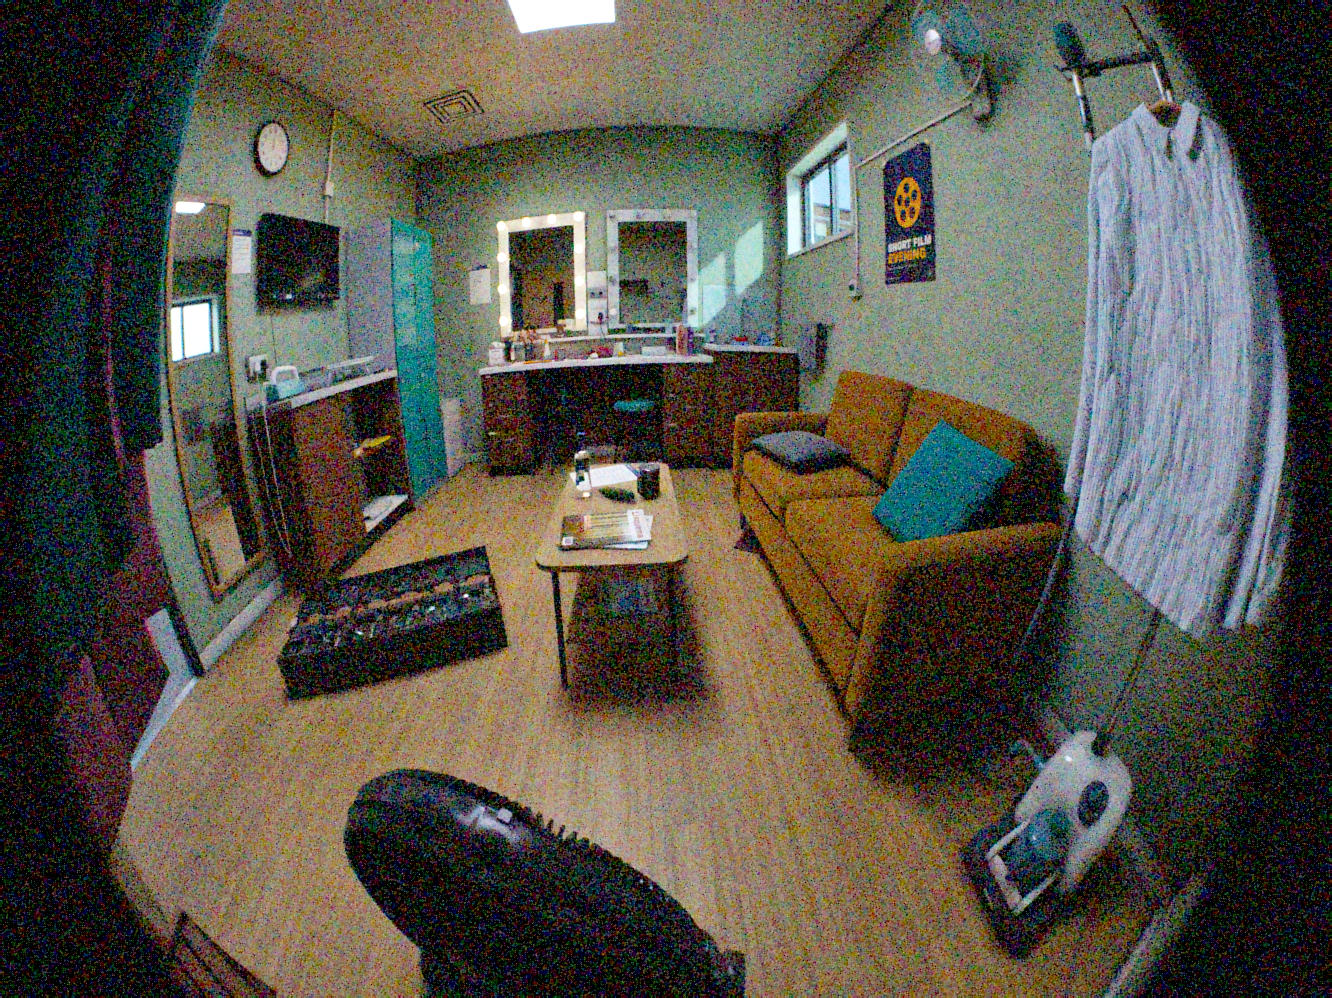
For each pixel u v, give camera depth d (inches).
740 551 81.20
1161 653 14.57
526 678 50.24
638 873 12.63
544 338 120.63
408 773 12.92
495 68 69.88
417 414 101.77
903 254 62.41
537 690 48.45
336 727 36.85
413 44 50.33
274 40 23.94
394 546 82.18
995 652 33.22
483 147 110.06
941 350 55.88
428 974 16.27
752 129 112.33
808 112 89.53
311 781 28.80
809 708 44.68
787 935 22.02
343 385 67.46
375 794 11.69
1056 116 20.30
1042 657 33.96
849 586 39.08
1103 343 14.66
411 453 98.65
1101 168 10.61
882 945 18.90
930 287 56.36
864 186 71.22
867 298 78.05
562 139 112.27
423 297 100.86
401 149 94.91
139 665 3.62
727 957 12.68
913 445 52.18
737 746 40.83
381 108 68.55
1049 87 19.14
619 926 9.99
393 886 10.83
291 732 33.42
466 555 67.98
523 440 122.03
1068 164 21.64
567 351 133.35
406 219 108.17
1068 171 22.06
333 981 11.61
